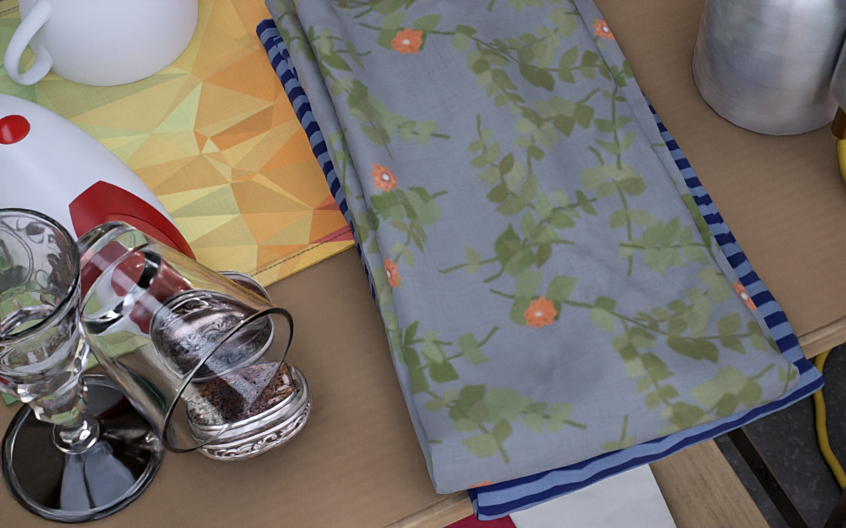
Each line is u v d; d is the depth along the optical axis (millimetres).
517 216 789
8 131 771
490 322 770
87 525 735
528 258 779
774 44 793
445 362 747
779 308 784
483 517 728
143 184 785
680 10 909
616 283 767
